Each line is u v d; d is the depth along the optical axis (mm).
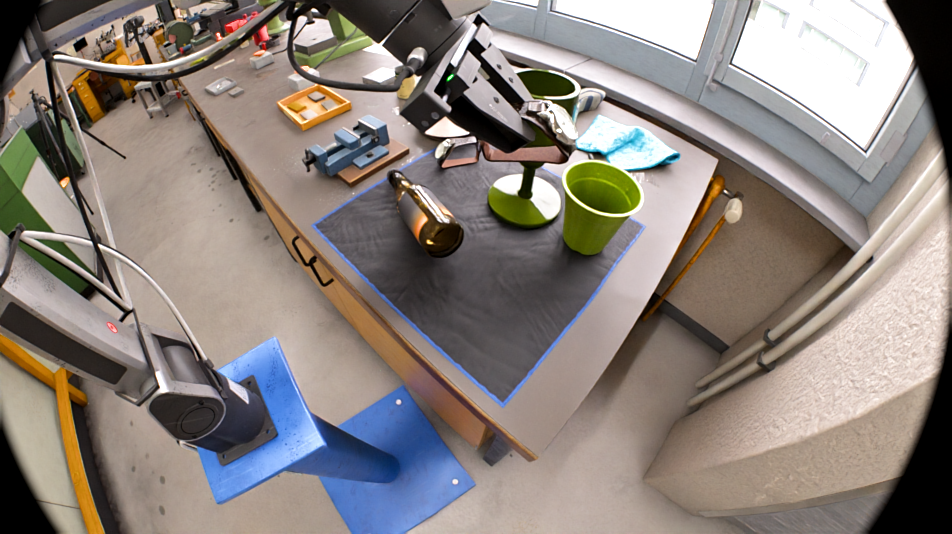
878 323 328
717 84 747
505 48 1000
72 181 136
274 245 1657
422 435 1105
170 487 882
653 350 1297
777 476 475
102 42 3054
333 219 559
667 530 850
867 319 367
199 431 234
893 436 220
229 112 854
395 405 1171
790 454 426
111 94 3400
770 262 900
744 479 568
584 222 447
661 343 1314
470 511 953
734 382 892
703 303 1217
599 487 982
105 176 2242
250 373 380
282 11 179
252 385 367
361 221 555
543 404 375
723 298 1128
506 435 358
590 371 398
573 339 426
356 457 612
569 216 471
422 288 475
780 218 803
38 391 713
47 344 110
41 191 1035
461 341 426
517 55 972
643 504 925
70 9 64
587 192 510
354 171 617
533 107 251
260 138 740
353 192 602
